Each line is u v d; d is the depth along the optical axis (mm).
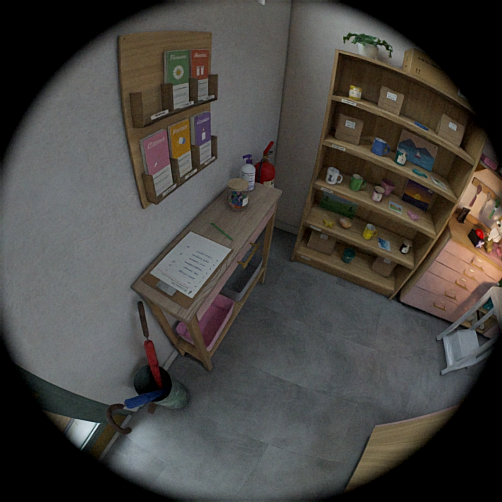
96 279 646
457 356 1203
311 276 1987
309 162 1764
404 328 1634
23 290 375
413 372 1349
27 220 353
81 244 550
